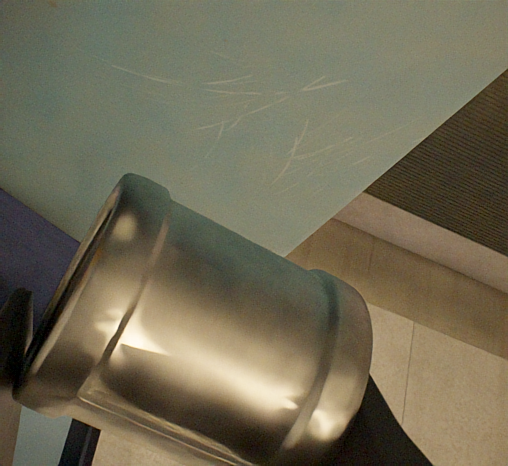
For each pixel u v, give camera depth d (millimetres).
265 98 223
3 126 281
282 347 95
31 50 234
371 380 106
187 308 92
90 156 283
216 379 92
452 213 1978
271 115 230
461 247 2123
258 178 264
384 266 2153
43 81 247
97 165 287
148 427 92
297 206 274
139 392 91
